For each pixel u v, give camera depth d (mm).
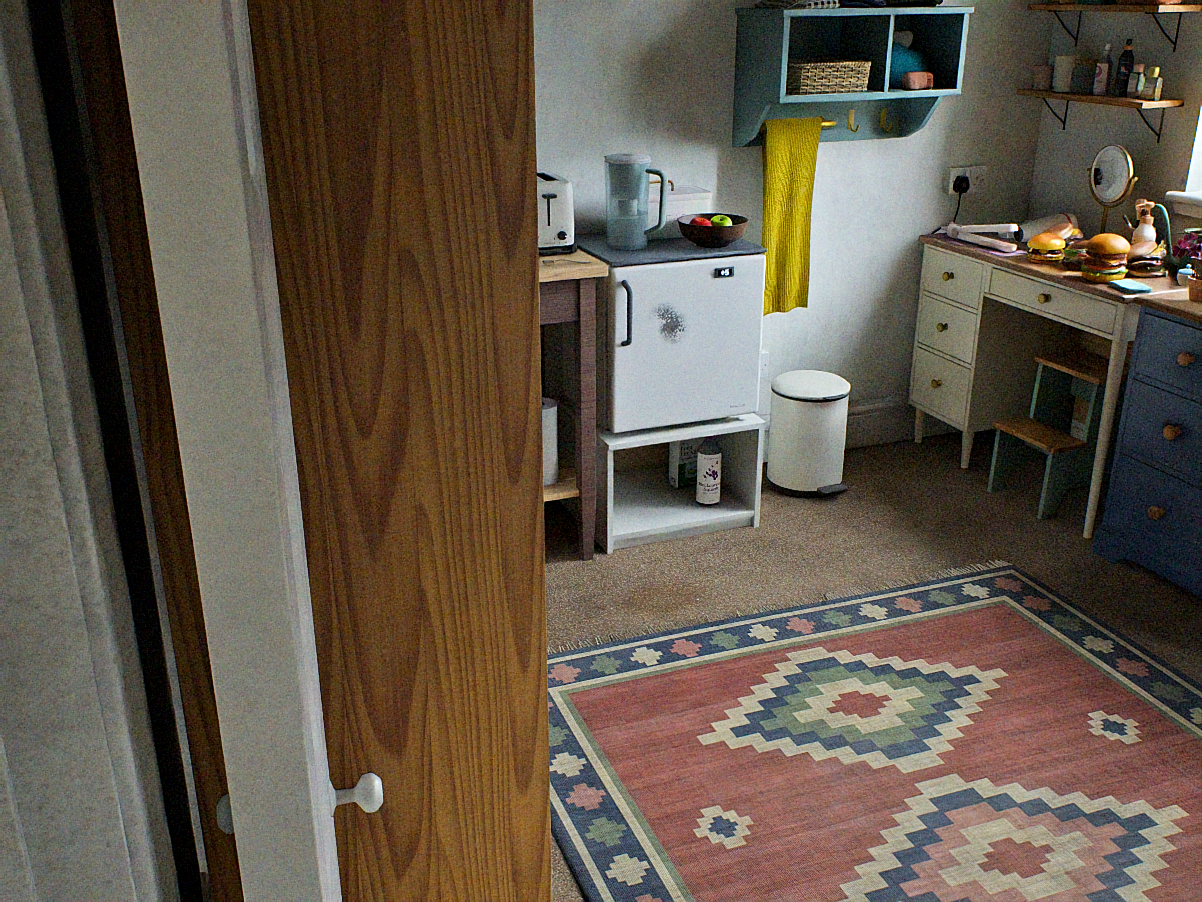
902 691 2736
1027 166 4065
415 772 1000
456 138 827
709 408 3377
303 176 798
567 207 3115
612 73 3414
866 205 3883
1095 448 3610
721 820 2316
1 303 473
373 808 860
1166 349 3080
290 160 791
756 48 3410
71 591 524
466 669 983
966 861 2208
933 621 3037
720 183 3662
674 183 3605
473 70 815
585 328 3115
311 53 773
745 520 3581
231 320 504
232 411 519
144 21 456
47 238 490
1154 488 3182
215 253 493
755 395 3419
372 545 912
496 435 918
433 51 801
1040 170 4049
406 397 880
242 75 648
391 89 799
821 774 2451
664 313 3216
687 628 3007
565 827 2299
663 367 3275
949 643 2936
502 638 985
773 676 2797
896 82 3545
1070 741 2555
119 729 561
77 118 1458
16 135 460
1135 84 3502
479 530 942
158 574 1773
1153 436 3161
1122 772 2455
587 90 3404
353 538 904
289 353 836
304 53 771
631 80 3442
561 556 3403
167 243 487
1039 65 3854
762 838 2268
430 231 843
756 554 3410
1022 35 3875
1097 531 3384
